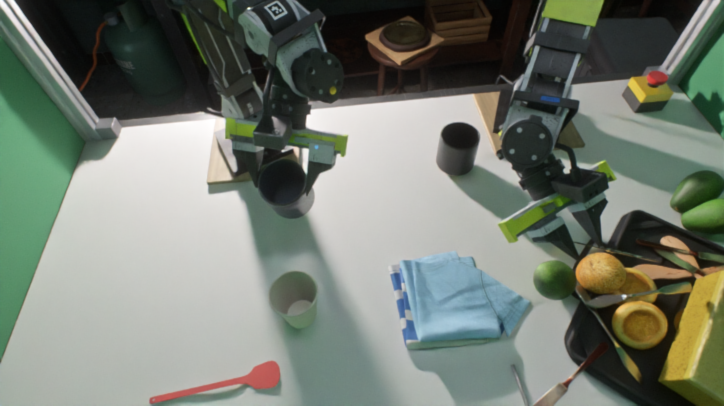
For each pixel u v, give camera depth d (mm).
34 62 843
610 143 951
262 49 567
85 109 966
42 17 2253
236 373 689
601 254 724
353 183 910
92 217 882
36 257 818
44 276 805
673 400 637
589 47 1467
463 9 2397
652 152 931
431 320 708
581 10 575
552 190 592
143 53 2110
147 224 866
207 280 788
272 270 795
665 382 615
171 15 1817
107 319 750
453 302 728
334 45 2325
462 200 874
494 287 752
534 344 699
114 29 2064
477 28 2245
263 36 542
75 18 2375
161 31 2147
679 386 600
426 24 2376
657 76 958
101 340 728
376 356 696
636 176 894
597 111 1012
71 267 814
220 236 843
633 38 1433
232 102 817
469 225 838
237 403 662
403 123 1011
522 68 2469
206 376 687
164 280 791
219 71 769
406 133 992
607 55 1387
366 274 784
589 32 573
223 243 834
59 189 904
